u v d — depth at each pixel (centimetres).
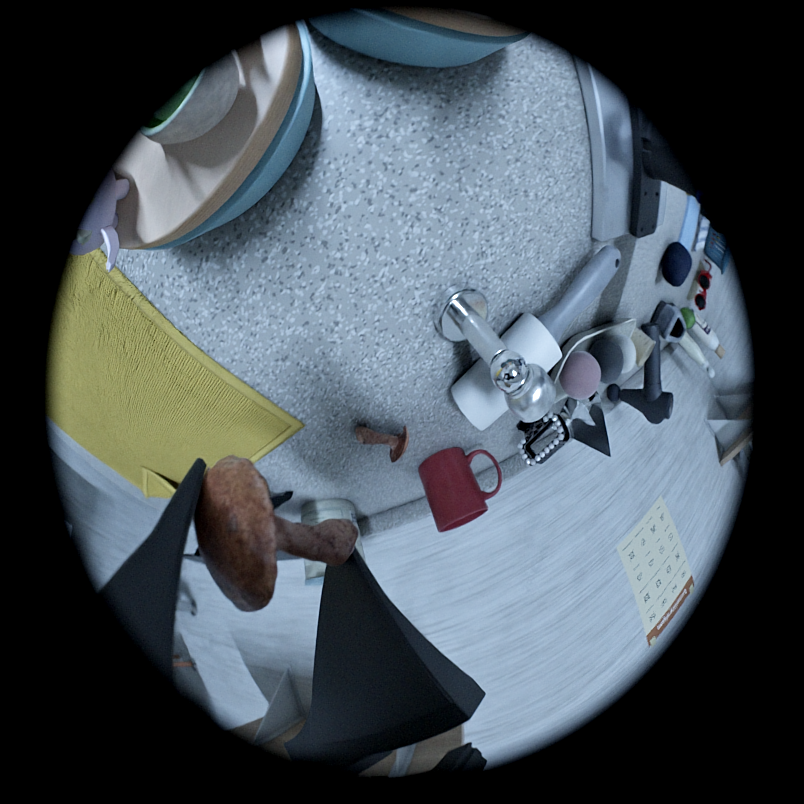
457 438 31.4
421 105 6.5
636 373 46.8
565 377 23.9
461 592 33.7
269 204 8.4
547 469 43.5
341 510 33.5
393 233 11.7
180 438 16.4
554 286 17.3
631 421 41.5
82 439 8.9
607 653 13.8
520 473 45.0
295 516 36.7
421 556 39.9
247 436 19.3
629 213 10.5
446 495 28.4
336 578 6.8
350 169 8.5
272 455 22.6
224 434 18.2
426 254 13.2
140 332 8.7
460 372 21.9
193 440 17.2
